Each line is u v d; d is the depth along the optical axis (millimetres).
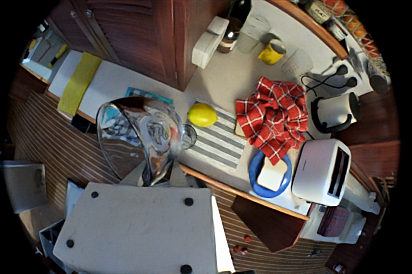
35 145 1191
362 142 418
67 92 472
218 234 577
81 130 1055
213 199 585
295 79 605
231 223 1421
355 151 492
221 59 566
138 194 107
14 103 1100
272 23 471
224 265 568
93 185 111
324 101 536
